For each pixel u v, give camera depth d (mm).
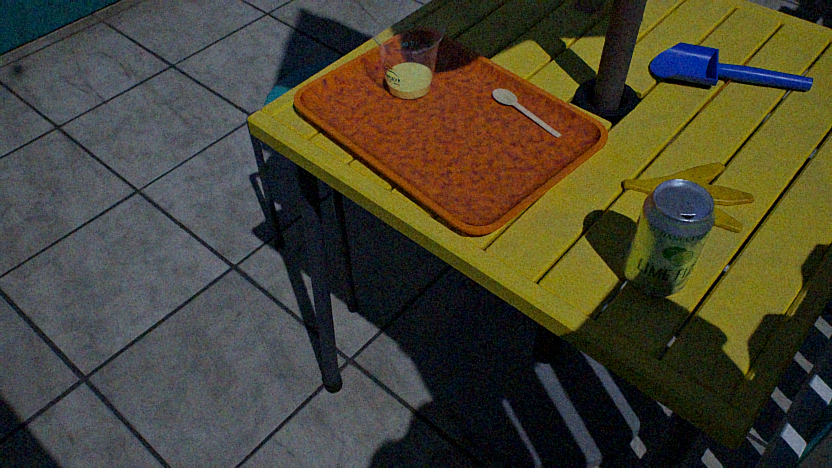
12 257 1753
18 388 1512
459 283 1677
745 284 740
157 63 2293
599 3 1110
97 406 1478
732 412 644
